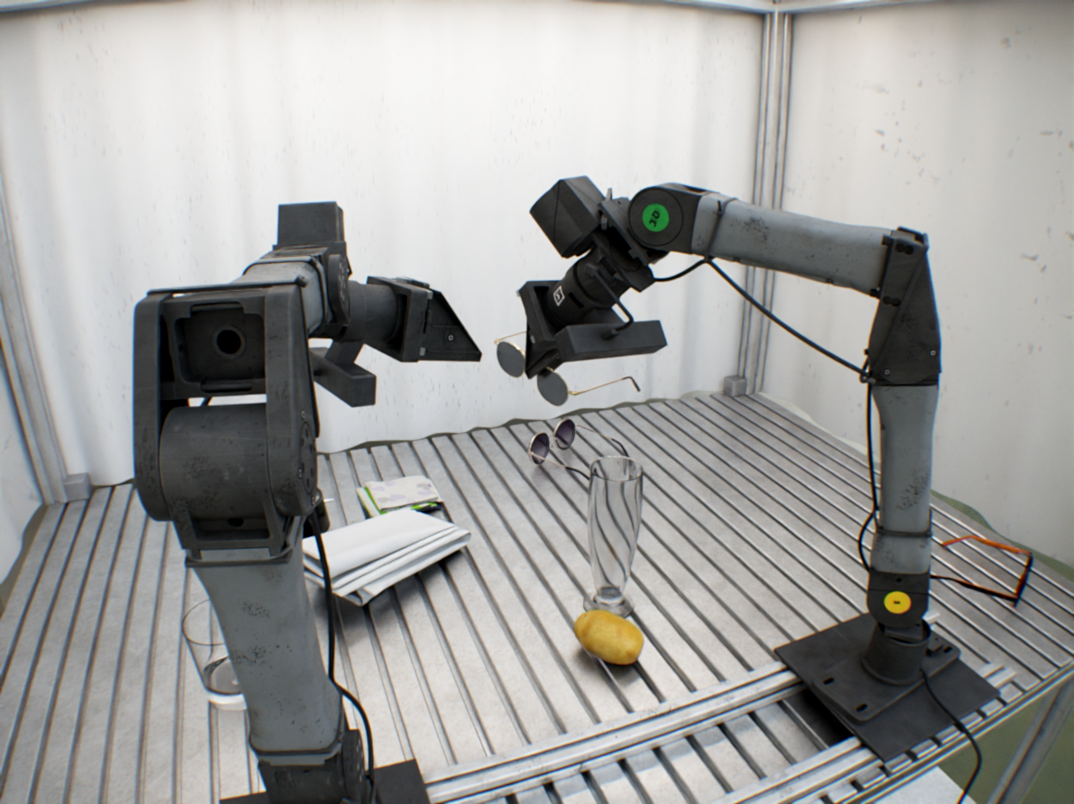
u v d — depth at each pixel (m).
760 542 1.016
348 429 1.306
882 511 0.636
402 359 0.681
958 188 1.009
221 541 0.357
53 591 0.880
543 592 0.919
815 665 0.724
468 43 1.136
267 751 0.434
